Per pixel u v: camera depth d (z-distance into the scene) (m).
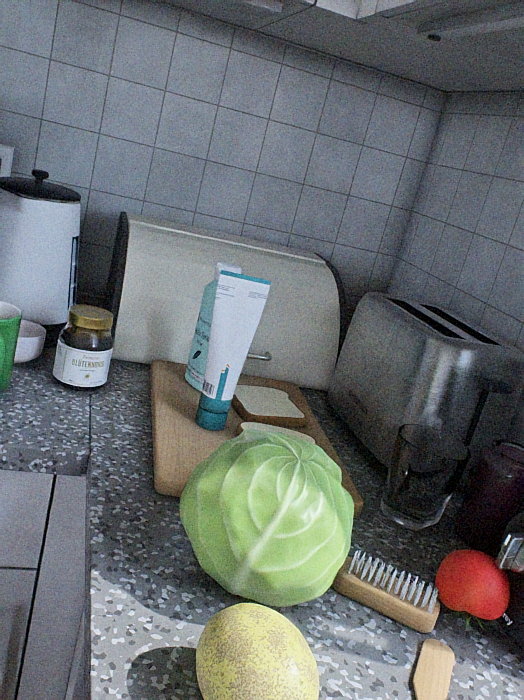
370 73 1.252
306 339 1.050
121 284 0.967
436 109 1.307
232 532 0.493
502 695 0.514
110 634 0.473
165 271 1.004
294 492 0.506
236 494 0.499
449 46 0.888
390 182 1.335
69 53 1.117
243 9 1.007
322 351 1.058
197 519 0.509
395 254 1.392
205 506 0.508
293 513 0.494
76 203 0.947
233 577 0.498
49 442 0.706
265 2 0.885
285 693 0.389
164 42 1.147
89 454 0.707
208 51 1.169
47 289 0.939
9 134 1.136
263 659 0.396
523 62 0.868
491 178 1.120
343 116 1.267
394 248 1.387
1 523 0.740
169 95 1.178
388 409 0.829
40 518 0.750
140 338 0.974
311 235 1.332
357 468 0.835
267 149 1.253
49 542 0.763
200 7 1.087
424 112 1.303
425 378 0.782
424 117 1.307
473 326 0.912
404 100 1.286
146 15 1.126
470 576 0.557
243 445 0.538
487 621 0.599
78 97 1.143
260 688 0.387
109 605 0.500
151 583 0.535
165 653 0.469
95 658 0.449
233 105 1.211
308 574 0.496
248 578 0.492
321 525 0.503
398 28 0.861
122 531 0.590
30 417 0.748
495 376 0.788
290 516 0.493
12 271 0.914
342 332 1.068
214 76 1.186
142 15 1.125
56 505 0.750
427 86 1.286
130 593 0.518
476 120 1.190
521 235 1.023
